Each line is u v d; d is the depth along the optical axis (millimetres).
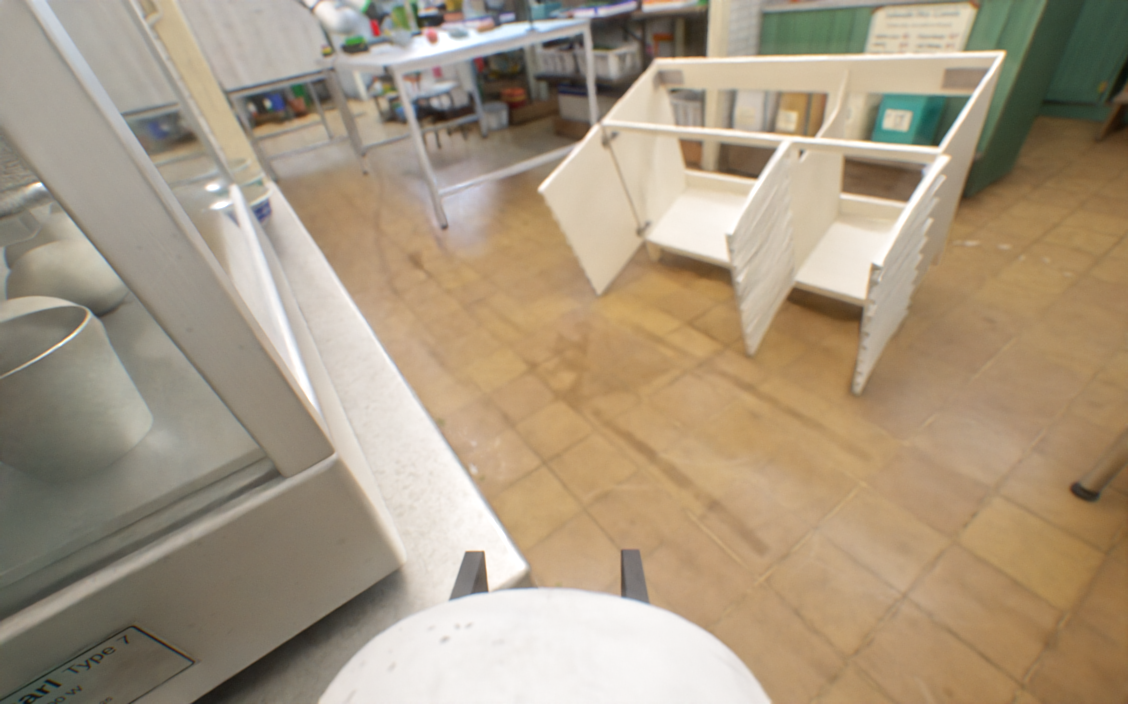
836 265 1676
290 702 209
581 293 2117
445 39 3289
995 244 1952
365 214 3387
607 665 59
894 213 1644
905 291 1332
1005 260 1855
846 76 1373
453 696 56
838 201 1735
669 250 2094
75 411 175
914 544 1065
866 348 1222
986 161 2216
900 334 1611
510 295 2193
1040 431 1244
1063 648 881
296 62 4157
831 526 1125
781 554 1090
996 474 1168
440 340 1984
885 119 2198
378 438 331
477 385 1720
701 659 65
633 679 58
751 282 1398
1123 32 2576
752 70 1554
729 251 1238
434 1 5261
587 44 2936
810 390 1471
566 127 4173
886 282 1107
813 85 1467
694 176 2131
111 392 186
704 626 996
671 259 2241
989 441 1242
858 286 1600
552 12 3561
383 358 407
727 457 1320
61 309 193
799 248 1637
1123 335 1463
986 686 854
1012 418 1287
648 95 1804
